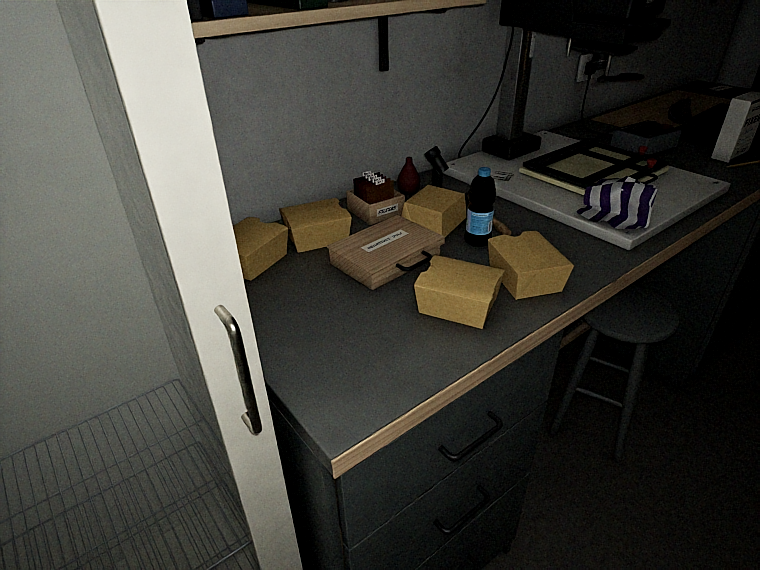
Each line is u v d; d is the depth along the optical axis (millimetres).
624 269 1009
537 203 1210
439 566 1104
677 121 1746
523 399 990
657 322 1470
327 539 820
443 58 1322
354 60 1163
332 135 1215
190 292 527
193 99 446
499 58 1447
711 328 1763
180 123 448
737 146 1442
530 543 1471
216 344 576
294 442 766
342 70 1156
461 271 891
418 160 1425
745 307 1918
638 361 1506
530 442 1119
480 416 903
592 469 1669
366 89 1217
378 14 881
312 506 820
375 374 781
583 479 1640
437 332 861
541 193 1253
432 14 1241
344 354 820
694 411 1862
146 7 395
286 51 1056
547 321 880
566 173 1285
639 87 1990
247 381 573
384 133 1309
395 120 1313
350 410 722
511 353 835
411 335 856
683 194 1232
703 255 1694
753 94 1420
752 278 1775
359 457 688
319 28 1079
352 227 1179
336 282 992
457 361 801
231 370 606
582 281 978
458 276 878
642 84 1994
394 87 1265
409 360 805
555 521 1524
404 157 1388
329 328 875
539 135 1614
